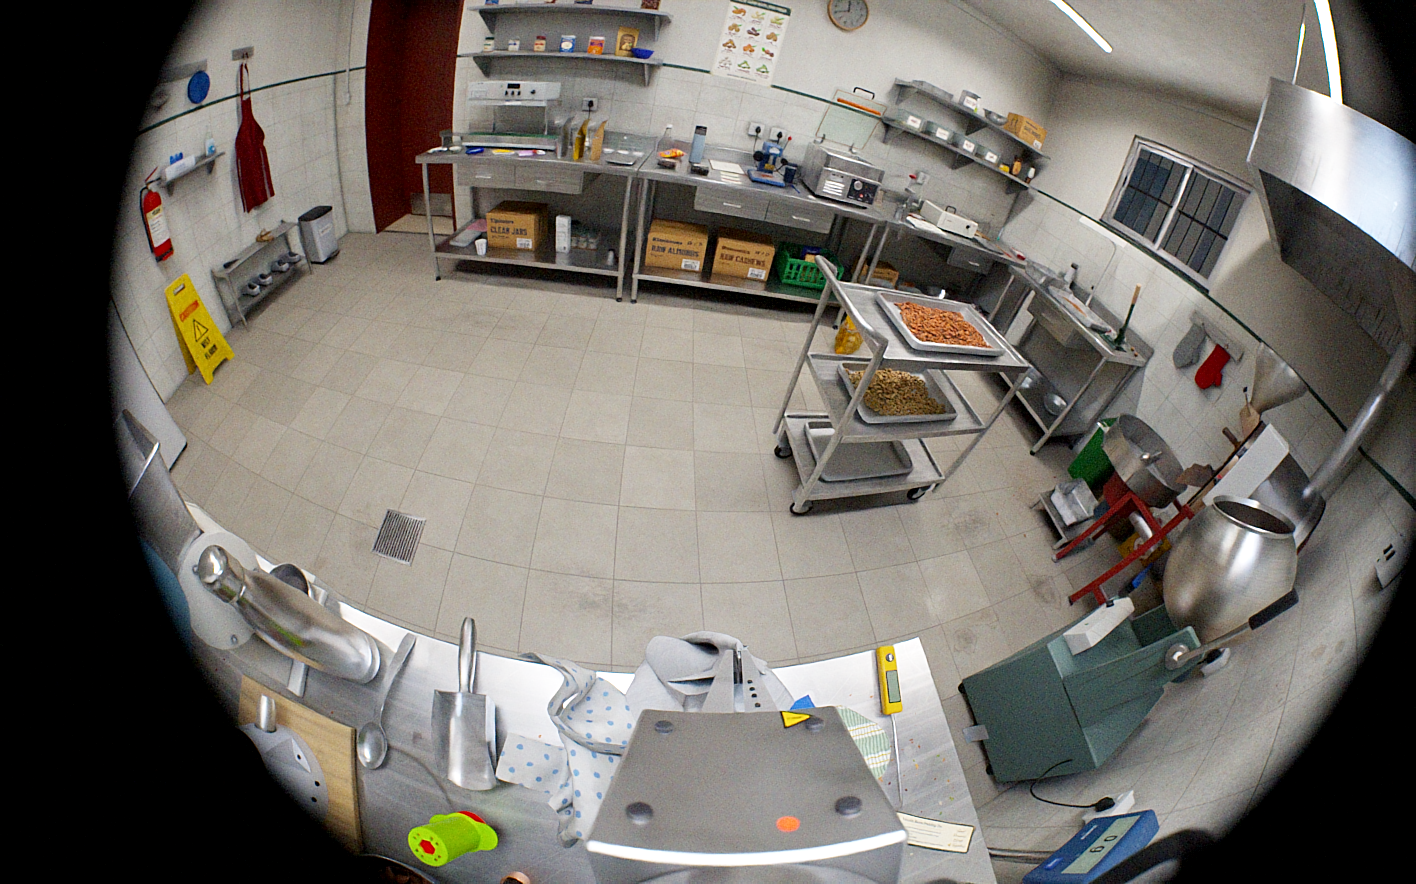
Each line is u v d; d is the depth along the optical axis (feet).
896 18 7.066
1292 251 2.546
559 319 6.893
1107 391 7.030
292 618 0.281
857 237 10.436
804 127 8.482
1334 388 1.771
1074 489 5.826
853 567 4.420
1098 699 1.529
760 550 4.367
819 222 7.607
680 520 4.427
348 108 5.027
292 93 3.106
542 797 0.488
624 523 4.154
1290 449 2.511
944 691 3.059
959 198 10.154
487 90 5.349
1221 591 1.097
